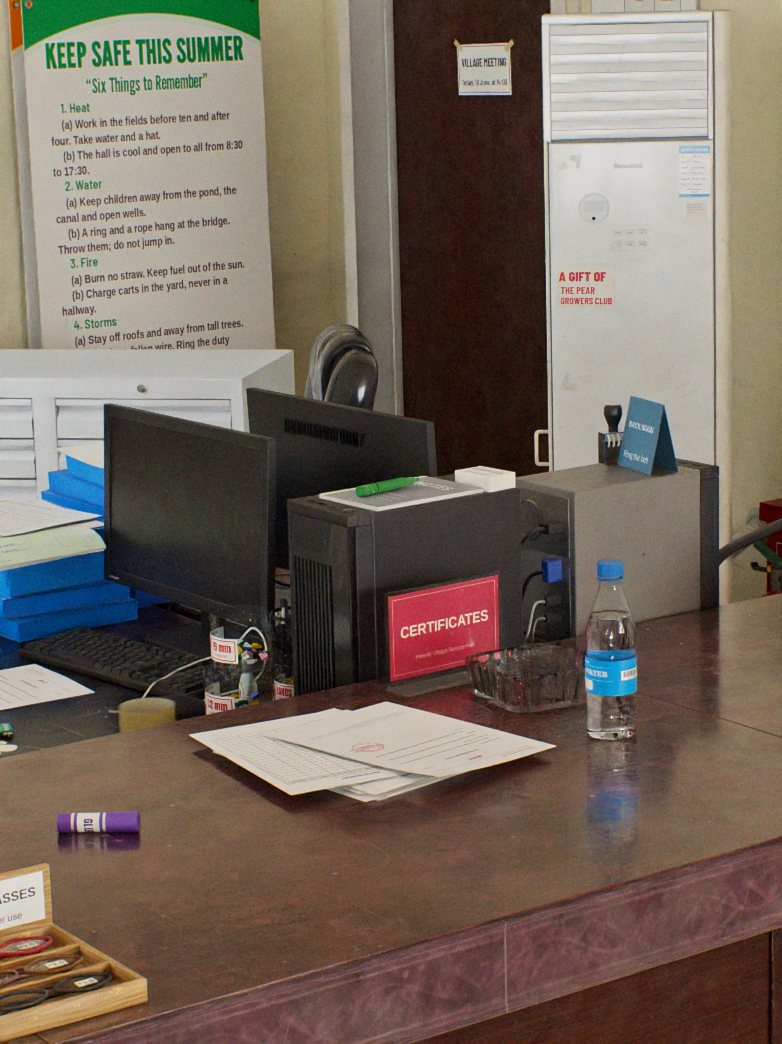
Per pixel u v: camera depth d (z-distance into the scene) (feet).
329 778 9.909
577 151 19.507
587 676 10.432
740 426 21.746
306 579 11.702
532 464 25.077
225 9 24.981
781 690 11.106
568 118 19.470
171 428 13.369
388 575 11.500
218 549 13.123
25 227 24.314
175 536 13.454
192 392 19.884
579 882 8.786
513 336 25.042
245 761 10.162
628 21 19.288
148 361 20.887
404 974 8.259
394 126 26.151
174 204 24.949
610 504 12.222
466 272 25.531
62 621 13.942
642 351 19.784
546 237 19.699
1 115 24.154
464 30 25.002
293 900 8.689
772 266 21.148
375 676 11.545
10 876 8.204
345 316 26.498
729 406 19.893
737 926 9.116
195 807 9.723
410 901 8.648
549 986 8.634
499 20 24.525
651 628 12.248
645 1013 9.455
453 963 8.372
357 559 11.391
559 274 19.707
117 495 13.905
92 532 13.975
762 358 21.403
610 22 19.300
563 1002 9.208
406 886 8.796
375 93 26.002
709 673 11.415
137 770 10.212
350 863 9.046
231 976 8.025
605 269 19.674
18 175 24.213
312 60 26.072
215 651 11.946
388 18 25.909
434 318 26.091
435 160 25.697
